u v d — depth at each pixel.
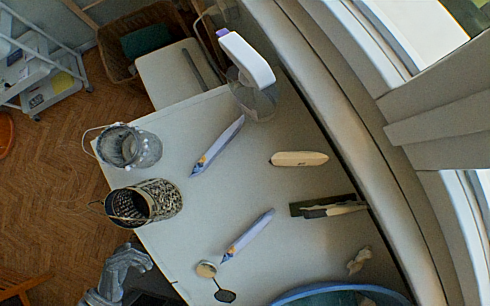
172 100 0.835
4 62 1.005
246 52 0.314
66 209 1.253
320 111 0.368
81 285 1.170
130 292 0.916
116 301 0.331
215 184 0.538
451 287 0.316
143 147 0.446
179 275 0.504
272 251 0.514
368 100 0.368
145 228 0.522
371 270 0.503
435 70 0.195
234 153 0.548
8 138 1.261
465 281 0.266
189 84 0.844
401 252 0.332
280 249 0.515
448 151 0.231
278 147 0.550
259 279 0.503
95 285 1.174
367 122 0.363
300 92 0.588
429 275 0.323
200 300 0.493
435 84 0.205
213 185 0.538
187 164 0.545
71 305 1.136
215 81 0.846
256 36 0.662
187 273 0.505
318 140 0.552
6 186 1.267
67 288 1.160
